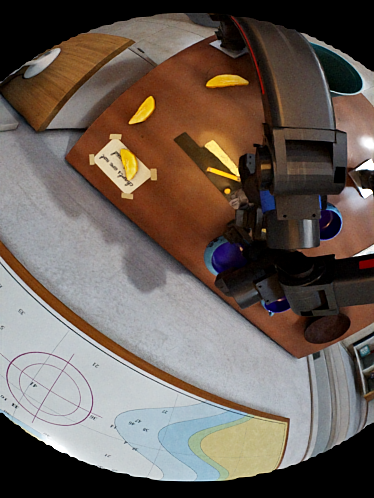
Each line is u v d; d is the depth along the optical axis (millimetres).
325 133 126
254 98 423
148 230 647
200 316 603
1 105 397
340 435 678
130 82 649
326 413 1070
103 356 309
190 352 482
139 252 597
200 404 357
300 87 108
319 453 520
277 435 388
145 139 519
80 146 549
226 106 447
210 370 480
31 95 456
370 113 353
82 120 701
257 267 312
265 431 383
